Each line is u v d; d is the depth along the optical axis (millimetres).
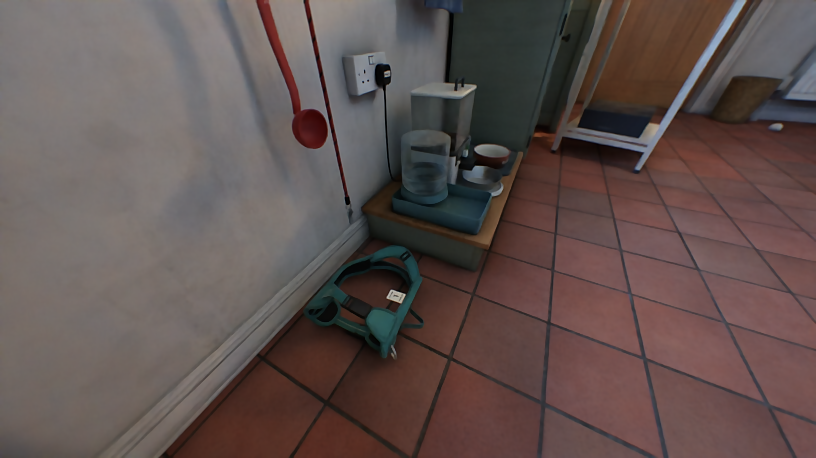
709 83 1932
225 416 501
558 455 445
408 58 865
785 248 832
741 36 1746
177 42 339
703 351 579
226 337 530
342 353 594
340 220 773
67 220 297
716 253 821
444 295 717
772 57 1748
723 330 617
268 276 585
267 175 512
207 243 444
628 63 2128
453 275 774
